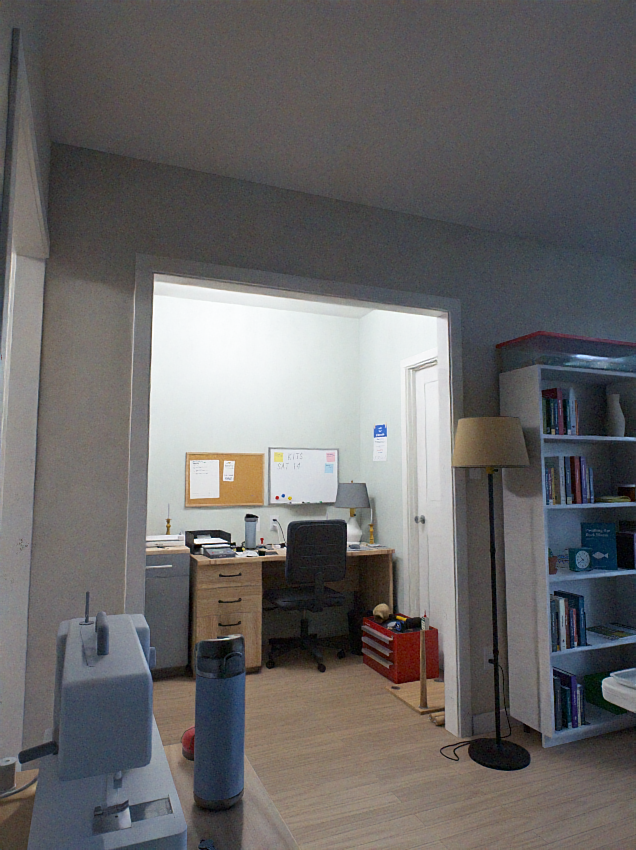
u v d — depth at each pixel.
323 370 4.680
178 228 2.441
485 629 2.855
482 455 2.544
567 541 3.069
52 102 2.037
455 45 1.772
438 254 2.962
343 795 2.240
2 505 2.075
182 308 4.276
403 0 1.603
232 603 3.598
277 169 2.490
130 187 2.378
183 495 4.149
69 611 2.140
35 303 2.182
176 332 4.241
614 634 2.879
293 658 3.939
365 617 3.875
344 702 3.167
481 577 2.875
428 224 2.955
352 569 4.482
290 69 1.876
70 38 1.739
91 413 2.236
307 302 4.395
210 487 4.217
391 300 2.807
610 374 2.946
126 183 2.373
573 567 2.834
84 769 0.664
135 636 0.883
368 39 1.747
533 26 1.696
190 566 3.756
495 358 3.043
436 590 3.768
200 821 0.851
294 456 4.498
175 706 3.114
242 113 2.104
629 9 1.633
